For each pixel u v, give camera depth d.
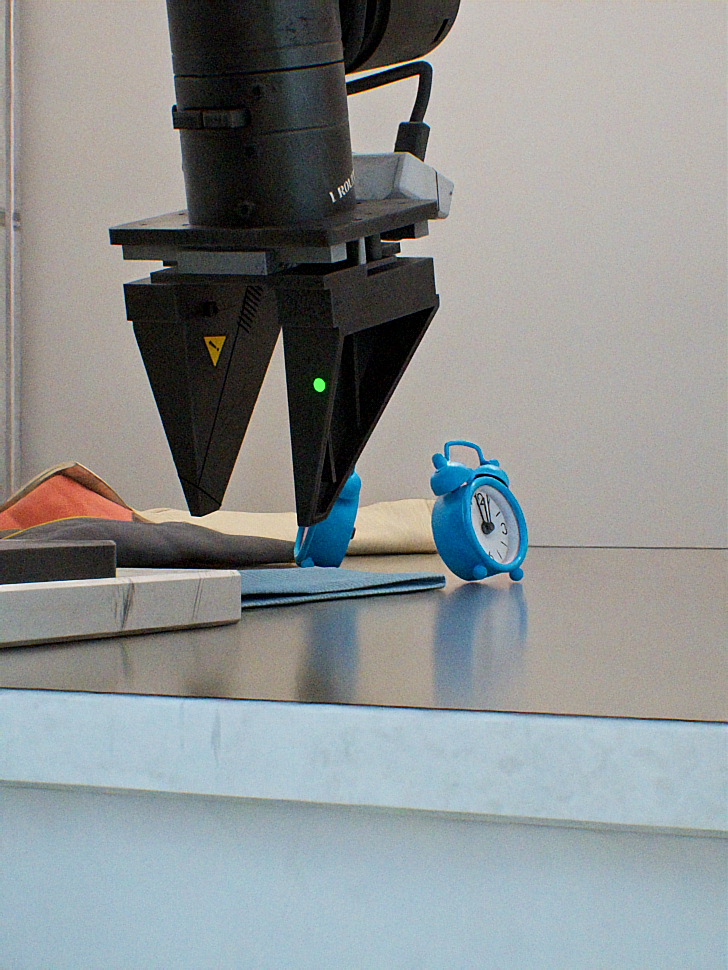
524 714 0.426
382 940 0.449
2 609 0.587
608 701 0.445
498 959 0.438
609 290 1.532
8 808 0.491
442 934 0.443
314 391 0.831
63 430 1.735
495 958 0.438
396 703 0.441
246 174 0.828
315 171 0.832
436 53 1.590
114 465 1.714
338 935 0.454
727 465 1.494
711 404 1.499
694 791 0.409
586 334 1.539
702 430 1.502
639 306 1.522
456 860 0.442
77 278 1.729
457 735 0.431
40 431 1.745
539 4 1.555
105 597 0.627
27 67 1.750
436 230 1.591
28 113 1.749
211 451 0.877
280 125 0.824
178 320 0.856
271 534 1.304
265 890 0.462
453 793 0.431
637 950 0.425
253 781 0.451
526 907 0.435
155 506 1.697
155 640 0.622
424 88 0.926
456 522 0.975
